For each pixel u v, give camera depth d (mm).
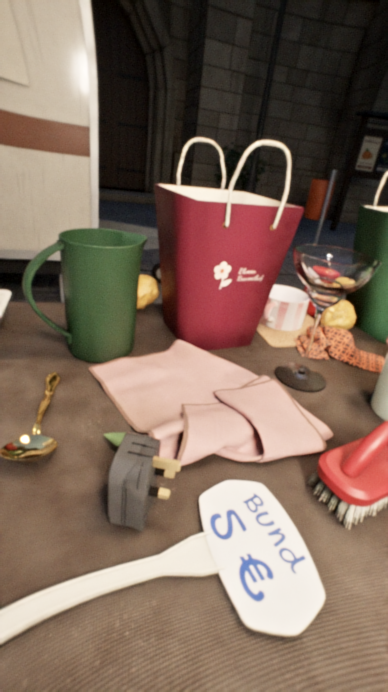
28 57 1658
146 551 292
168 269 607
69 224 1999
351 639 265
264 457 380
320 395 529
